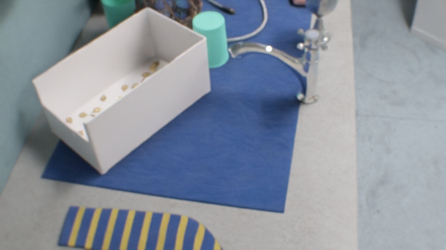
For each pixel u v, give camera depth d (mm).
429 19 2490
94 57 1048
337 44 1206
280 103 1081
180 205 923
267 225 890
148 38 1143
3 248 868
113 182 960
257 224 892
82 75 1046
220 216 905
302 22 1264
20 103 1006
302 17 1278
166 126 1049
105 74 1095
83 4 1270
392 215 1899
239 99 1093
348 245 857
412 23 2678
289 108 1071
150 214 908
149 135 1026
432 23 2490
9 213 918
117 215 907
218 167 976
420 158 2073
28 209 923
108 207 924
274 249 858
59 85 1011
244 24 1265
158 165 983
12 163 989
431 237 1826
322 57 1176
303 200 921
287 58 1019
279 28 1250
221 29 1109
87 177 969
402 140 2141
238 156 992
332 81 1122
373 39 2591
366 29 2647
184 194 937
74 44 1242
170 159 992
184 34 1057
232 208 915
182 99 1052
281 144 1008
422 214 1895
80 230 887
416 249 1797
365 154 2099
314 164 974
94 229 888
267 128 1037
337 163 973
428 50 2527
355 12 2749
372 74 2416
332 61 1166
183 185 951
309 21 1266
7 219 909
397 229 1858
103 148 939
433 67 2441
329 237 869
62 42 1174
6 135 960
